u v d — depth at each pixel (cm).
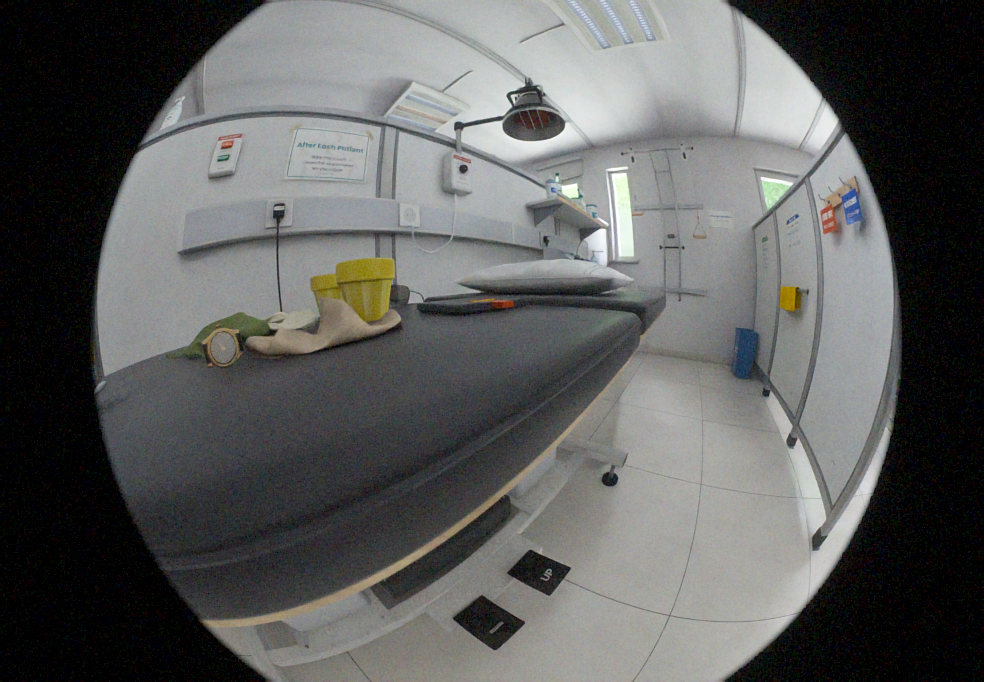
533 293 70.4
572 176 262.0
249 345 15.7
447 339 19.7
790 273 76.0
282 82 59.7
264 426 6.3
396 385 10.8
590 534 61.2
